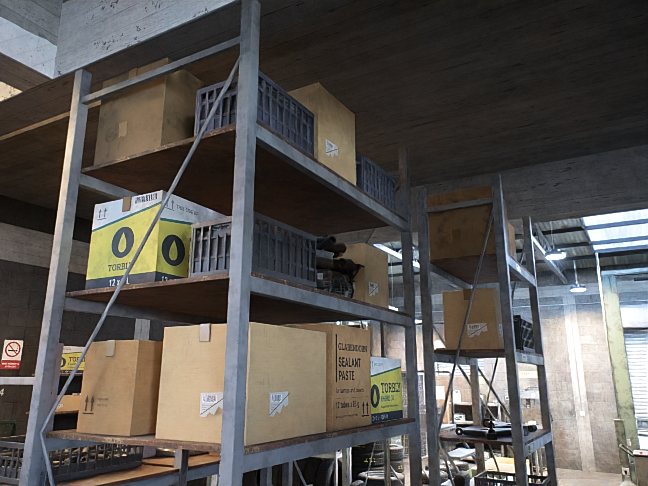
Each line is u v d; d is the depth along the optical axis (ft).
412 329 9.525
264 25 7.357
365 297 8.776
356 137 14.510
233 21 7.280
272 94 6.699
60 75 8.655
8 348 18.877
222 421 5.197
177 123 7.318
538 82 11.812
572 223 30.401
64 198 7.359
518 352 9.493
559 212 15.672
